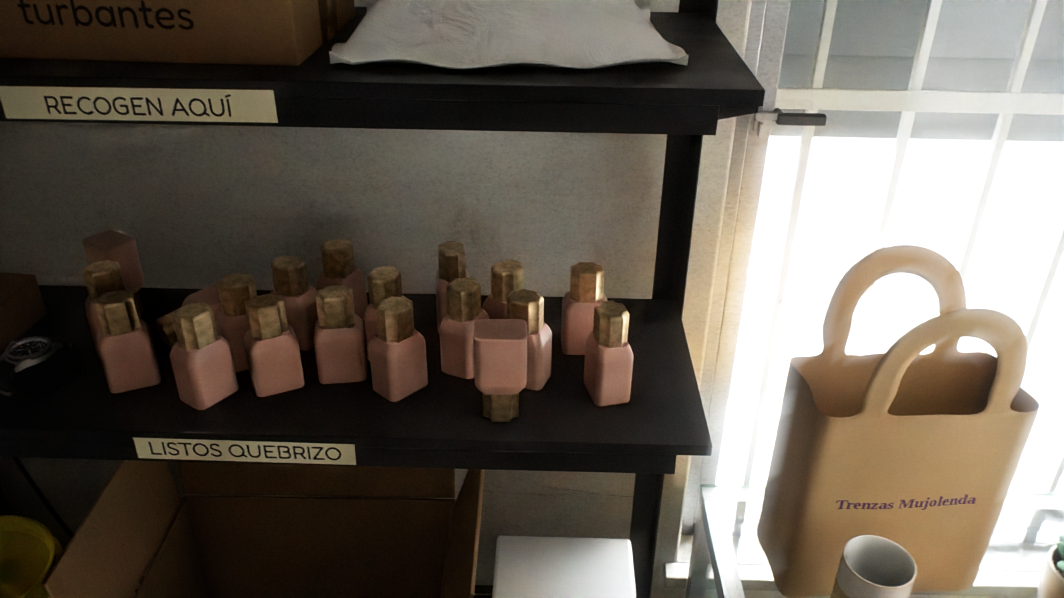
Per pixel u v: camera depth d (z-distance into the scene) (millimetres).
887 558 878
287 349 808
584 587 1021
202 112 624
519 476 1178
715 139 934
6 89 619
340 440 774
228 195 980
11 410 798
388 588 1153
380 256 1014
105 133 946
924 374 954
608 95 612
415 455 780
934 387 964
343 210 986
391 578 1143
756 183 1024
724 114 745
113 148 954
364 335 849
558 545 1079
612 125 623
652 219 983
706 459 1235
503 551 1069
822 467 872
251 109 622
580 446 771
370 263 1019
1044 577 943
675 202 937
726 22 872
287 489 1075
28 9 635
